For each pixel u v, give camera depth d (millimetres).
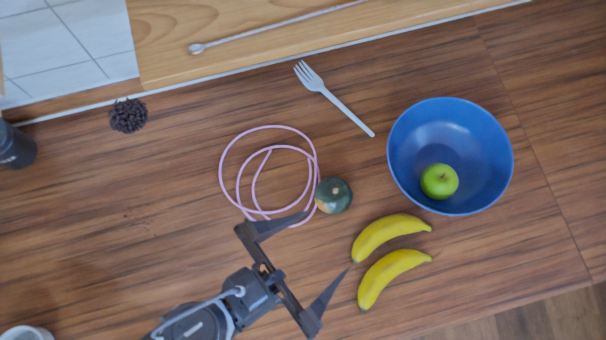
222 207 894
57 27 734
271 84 974
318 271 857
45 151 929
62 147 932
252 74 981
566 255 866
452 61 990
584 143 933
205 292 846
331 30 574
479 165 897
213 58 562
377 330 826
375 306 838
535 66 986
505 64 988
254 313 514
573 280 852
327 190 852
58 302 841
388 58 992
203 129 943
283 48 567
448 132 920
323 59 992
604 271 857
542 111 955
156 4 586
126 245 872
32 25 715
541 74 981
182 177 912
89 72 866
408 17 580
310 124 946
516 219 886
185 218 887
